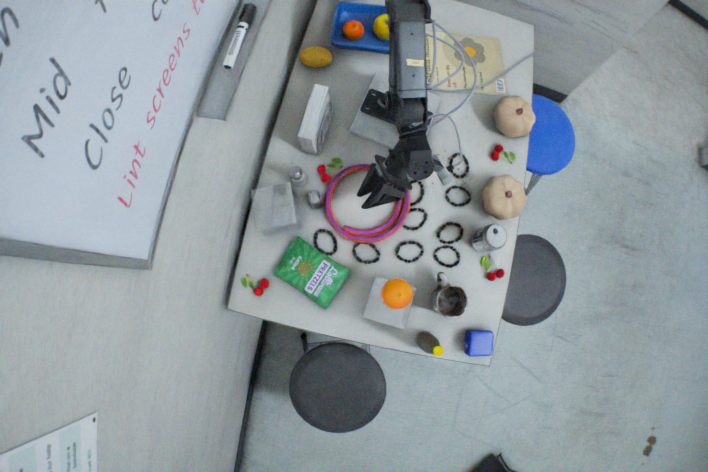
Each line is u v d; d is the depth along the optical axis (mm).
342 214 1077
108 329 499
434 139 1106
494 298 1048
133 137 463
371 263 1060
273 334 1754
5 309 280
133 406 594
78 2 275
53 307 366
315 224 1073
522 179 1092
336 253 1063
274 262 1059
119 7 342
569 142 1402
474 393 1718
